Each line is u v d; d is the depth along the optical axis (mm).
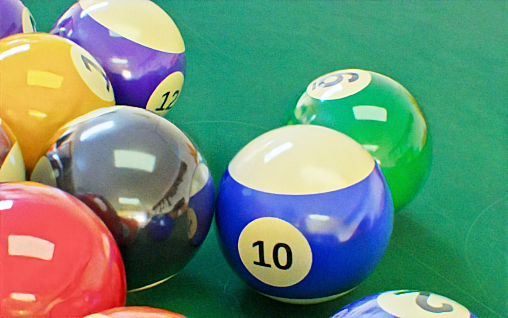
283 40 530
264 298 329
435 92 507
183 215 292
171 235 290
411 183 354
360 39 552
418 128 352
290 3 582
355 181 301
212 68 481
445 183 423
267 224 297
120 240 285
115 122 294
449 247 378
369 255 305
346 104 347
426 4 630
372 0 616
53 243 242
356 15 586
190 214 294
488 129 480
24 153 323
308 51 523
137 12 377
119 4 377
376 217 303
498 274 367
